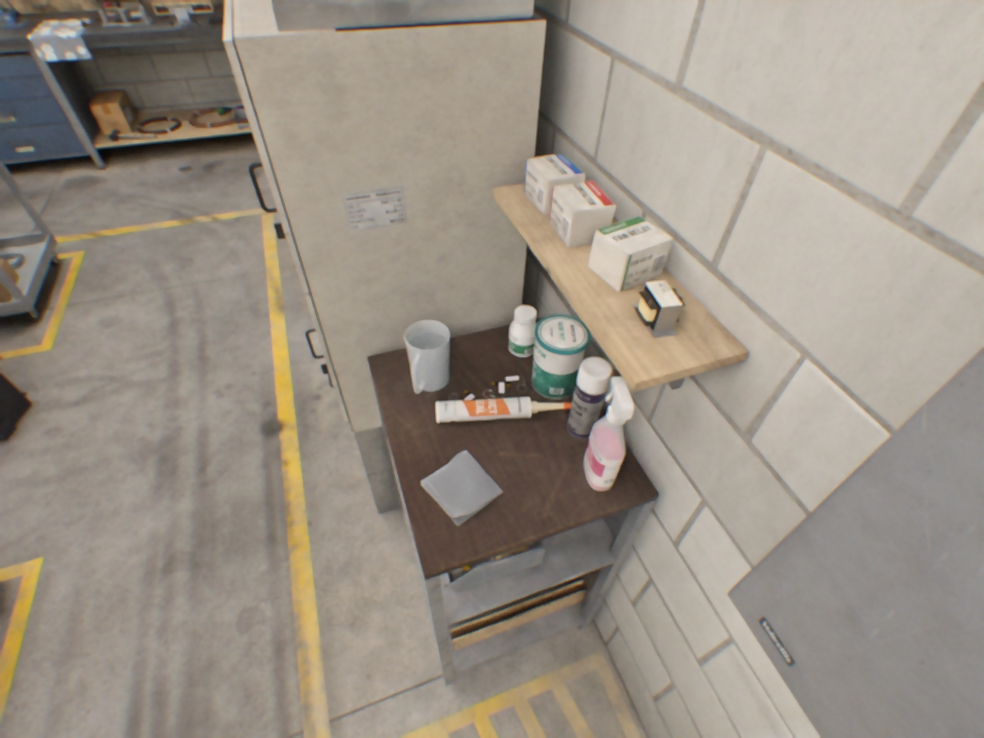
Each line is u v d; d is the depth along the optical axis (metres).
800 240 0.627
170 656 1.614
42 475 2.049
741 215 0.706
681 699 1.238
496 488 1.026
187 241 3.250
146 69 4.086
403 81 0.923
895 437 0.448
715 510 0.924
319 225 1.060
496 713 1.534
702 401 0.885
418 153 1.026
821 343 0.632
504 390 1.226
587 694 1.576
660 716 1.381
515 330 1.257
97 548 1.849
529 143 1.096
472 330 1.441
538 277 1.485
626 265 0.800
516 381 1.248
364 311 1.259
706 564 0.991
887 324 0.549
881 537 0.484
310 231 1.063
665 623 1.220
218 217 3.464
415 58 0.904
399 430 1.133
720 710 1.071
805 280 0.633
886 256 0.534
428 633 1.684
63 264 3.040
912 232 0.506
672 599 1.160
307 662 1.614
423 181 1.073
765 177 0.654
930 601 0.452
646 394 1.058
